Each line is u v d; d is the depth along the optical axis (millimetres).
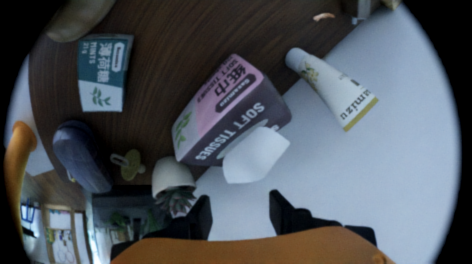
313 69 110
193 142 126
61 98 51
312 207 172
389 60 73
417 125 57
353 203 130
